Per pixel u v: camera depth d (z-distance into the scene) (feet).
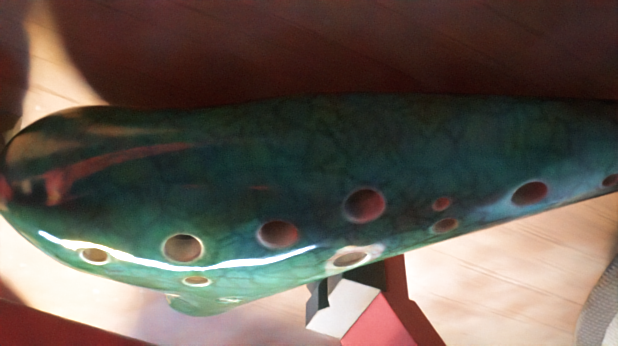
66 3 0.378
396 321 0.422
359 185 0.345
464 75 0.396
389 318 0.427
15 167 0.361
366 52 0.390
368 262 0.401
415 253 0.519
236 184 0.347
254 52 0.396
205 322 0.611
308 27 0.381
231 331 0.619
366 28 0.378
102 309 0.610
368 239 0.371
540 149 0.349
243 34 0.387
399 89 0.407
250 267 0.381
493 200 0.359
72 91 0.426
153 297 0.588
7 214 0.360
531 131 0.352
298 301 0.576
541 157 0.349
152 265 0.375
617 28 0.363
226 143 0.348
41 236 0.359
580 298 0.549
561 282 0.535
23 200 0.352
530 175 0.351
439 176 0.347
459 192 0.352
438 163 0.346
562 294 0.546
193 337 0.633
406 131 0.351
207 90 0.418
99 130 0.359
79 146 0.355
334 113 0.357
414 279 0.543
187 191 0.349
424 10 0.367
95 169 0.348
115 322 0.625
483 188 0.352
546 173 0.352
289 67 0.402
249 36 0.388
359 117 0.355
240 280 0.394
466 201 0.357
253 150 0.347
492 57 0.385
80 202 0.347
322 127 0.351
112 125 0.360
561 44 0.375
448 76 0.398
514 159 0.348
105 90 0.424
